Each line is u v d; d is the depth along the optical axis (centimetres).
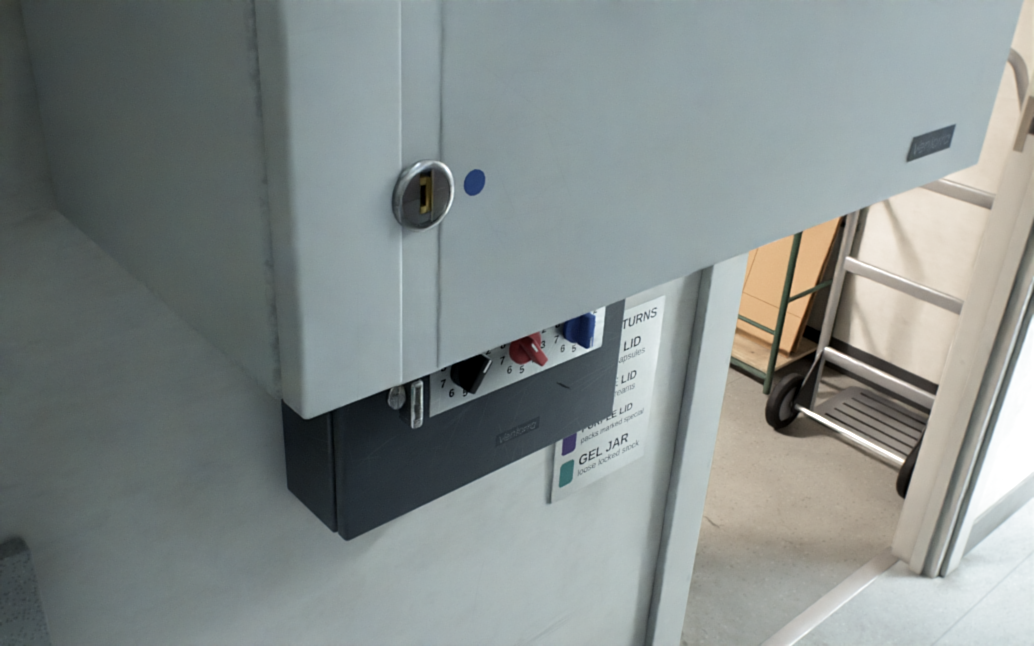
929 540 216.1
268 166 37.9
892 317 280.0
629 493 119.5
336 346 41.6
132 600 76.7
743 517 235.7
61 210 60.1
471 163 42.5
